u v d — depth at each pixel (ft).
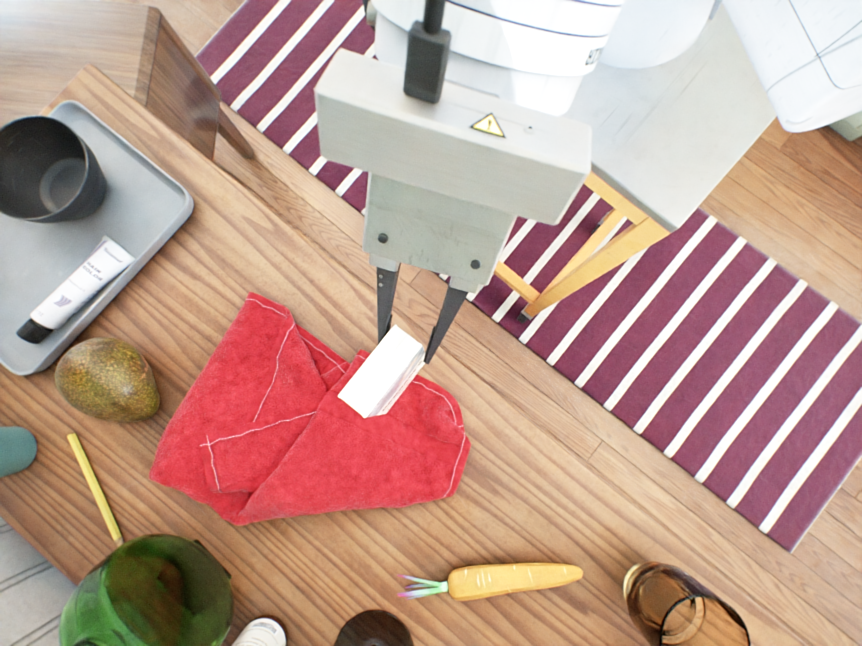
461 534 1.468
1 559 1.454
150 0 4.497
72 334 1.489
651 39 1.533
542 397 4.113
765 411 4.077
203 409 1.420
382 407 1.106
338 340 1.531
